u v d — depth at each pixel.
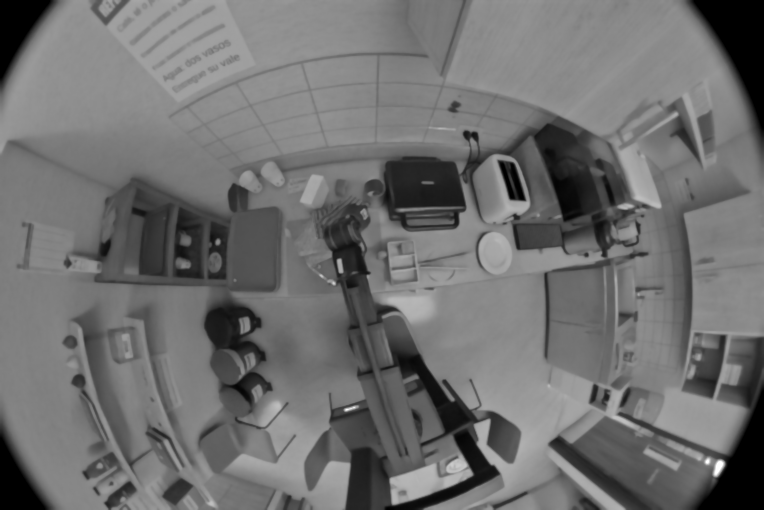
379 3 0.191
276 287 0.716
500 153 0.741
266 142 0.618
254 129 0.532
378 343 0.396
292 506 1.139
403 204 0.673
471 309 1.623
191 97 0.304
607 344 0.766
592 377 0.821
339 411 0.550
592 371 0.840
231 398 1.091
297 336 1.591
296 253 0.769
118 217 0.398
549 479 1.175
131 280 0.435
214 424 0.945
